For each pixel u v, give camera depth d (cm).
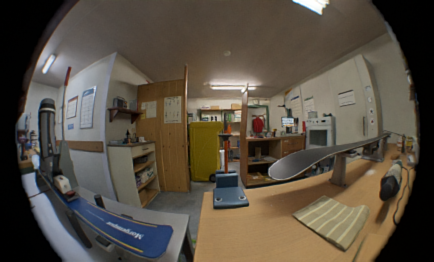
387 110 42.6
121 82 143.1
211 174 244.7
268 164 254.4
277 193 34.1
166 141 197.1
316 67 172.1
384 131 51.2
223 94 404.8
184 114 195.6
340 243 6.7
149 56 153.6
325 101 179.5
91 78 112.8
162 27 99.3
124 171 119.9
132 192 120.3
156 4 62.9
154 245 13.5
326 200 21.7
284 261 9.8
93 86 113.4
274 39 125.1
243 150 221.1
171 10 76.4
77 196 15.9
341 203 17.9
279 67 203.7
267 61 187.4
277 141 215.5
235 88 320.2
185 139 195.9
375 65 45.2
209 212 27.4
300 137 203.5
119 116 146.9
